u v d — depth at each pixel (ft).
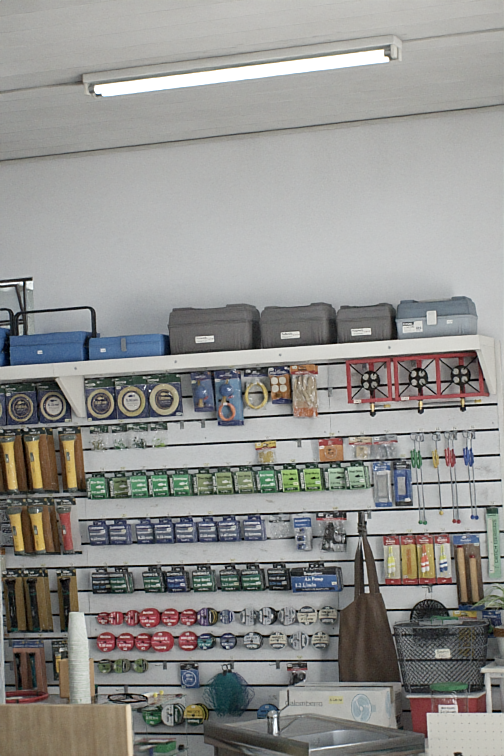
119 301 27.278
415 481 25.532
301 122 25.984
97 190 27.464
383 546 25.663
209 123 25.753
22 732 11.737
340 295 26.072
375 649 25.092
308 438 26.147
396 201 25.827
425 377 25.214
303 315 25.287
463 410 25.029
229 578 26.274
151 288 27.103
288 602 26.127
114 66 21.861
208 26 20.083
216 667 26.479
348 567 25.832
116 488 26.933
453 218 25.530
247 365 26.463
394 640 25.563
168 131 26.226
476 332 24.988
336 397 25.975
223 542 26.504
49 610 27.359
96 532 26.938
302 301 26.269
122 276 27.274
